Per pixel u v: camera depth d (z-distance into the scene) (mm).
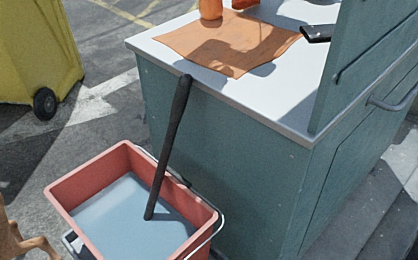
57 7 1953
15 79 1744
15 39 1673
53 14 1946
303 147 548
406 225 1257
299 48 728
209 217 691
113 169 849
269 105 579
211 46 741
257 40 758
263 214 748
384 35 532
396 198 1351
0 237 1004
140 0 3411
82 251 867
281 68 668
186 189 722
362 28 437
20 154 1786
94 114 2026
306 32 752
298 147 556
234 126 656
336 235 1232
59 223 1462
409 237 1221
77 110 2058
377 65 594
